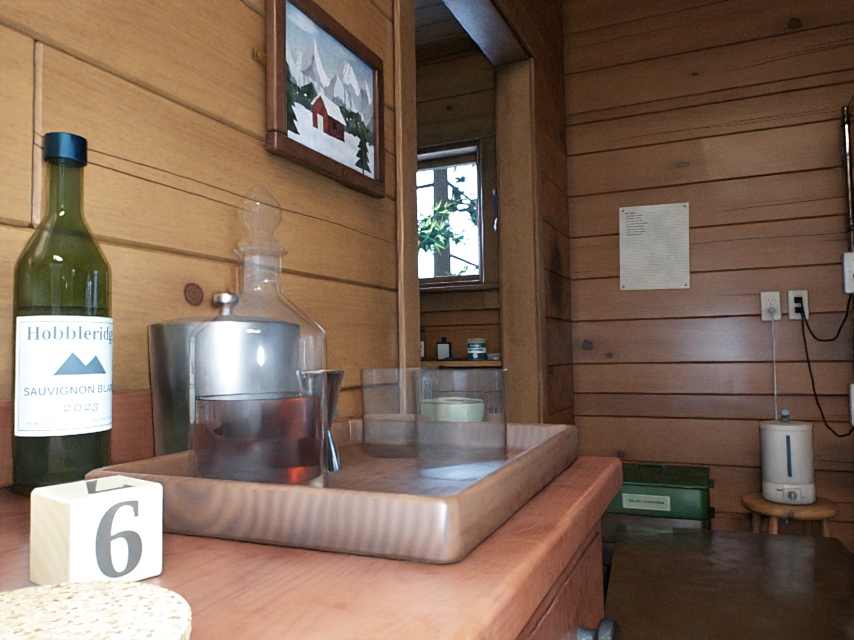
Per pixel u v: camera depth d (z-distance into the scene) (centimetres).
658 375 275.3
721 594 145.4
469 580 31.7
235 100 89.6
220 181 86.2
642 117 282.5
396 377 130.9
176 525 40.5
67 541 29.9
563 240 281.7
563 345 273.7
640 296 279.6
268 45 95.1
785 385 256.2
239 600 29.7
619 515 234.7
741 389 262.4
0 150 59.5
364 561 34.9
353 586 31.2
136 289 73.0
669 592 147.1
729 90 268.8
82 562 30.2
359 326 118.1
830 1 255.5
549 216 259.2
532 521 42.5
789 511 217.2
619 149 286.2
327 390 57.5
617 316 283.1
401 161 133.6
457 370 312.1
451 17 284.3
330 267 110.1
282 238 98.1
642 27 284.1
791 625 128.6
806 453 223.6
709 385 267.2
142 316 73.6
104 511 31.1
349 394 114.2
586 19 294.2
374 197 123.9
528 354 233.2
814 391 238.3
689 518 225.3
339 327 111.9
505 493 41.7
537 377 231.8
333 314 110.3
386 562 34.7
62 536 30.3
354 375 115.8
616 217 285.1
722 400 264.9
